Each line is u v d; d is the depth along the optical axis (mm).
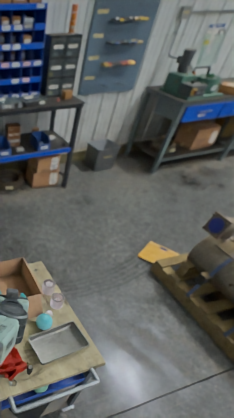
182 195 3466
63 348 1240
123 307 2323
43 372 1170
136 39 3075
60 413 1771
